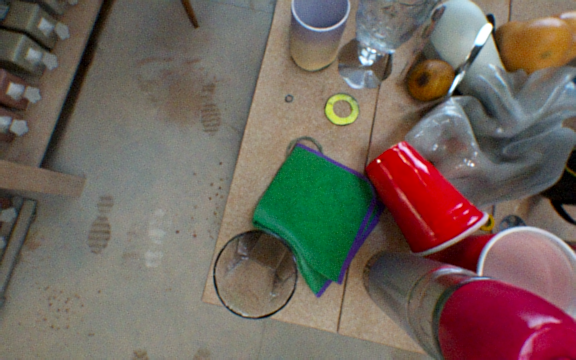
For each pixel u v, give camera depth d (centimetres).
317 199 34.7
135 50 127.8
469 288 16.0
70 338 106.3
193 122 121.5
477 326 13.9
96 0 114.3
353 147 36.7
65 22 112.5
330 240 33.8
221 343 105.8
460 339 14.5
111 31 129.5
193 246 112.2
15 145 103.4
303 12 34.5
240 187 35.9
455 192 28.3
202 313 107.7
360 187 35.3
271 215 33.8
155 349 105.5
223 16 130.8
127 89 124.4
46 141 104.5
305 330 106.5
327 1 33.1
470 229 25.7
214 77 125.2
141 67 126.2
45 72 108.6
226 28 129.6
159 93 124.0
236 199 35.6
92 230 113.4
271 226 30.9
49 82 107.9
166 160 118.5
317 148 36.7
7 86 97.3
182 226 113.6
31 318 107.6
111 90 124.3
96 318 107.5
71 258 111.5
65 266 111.0
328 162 35.6
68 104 123.2
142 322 107.2
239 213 35.3
